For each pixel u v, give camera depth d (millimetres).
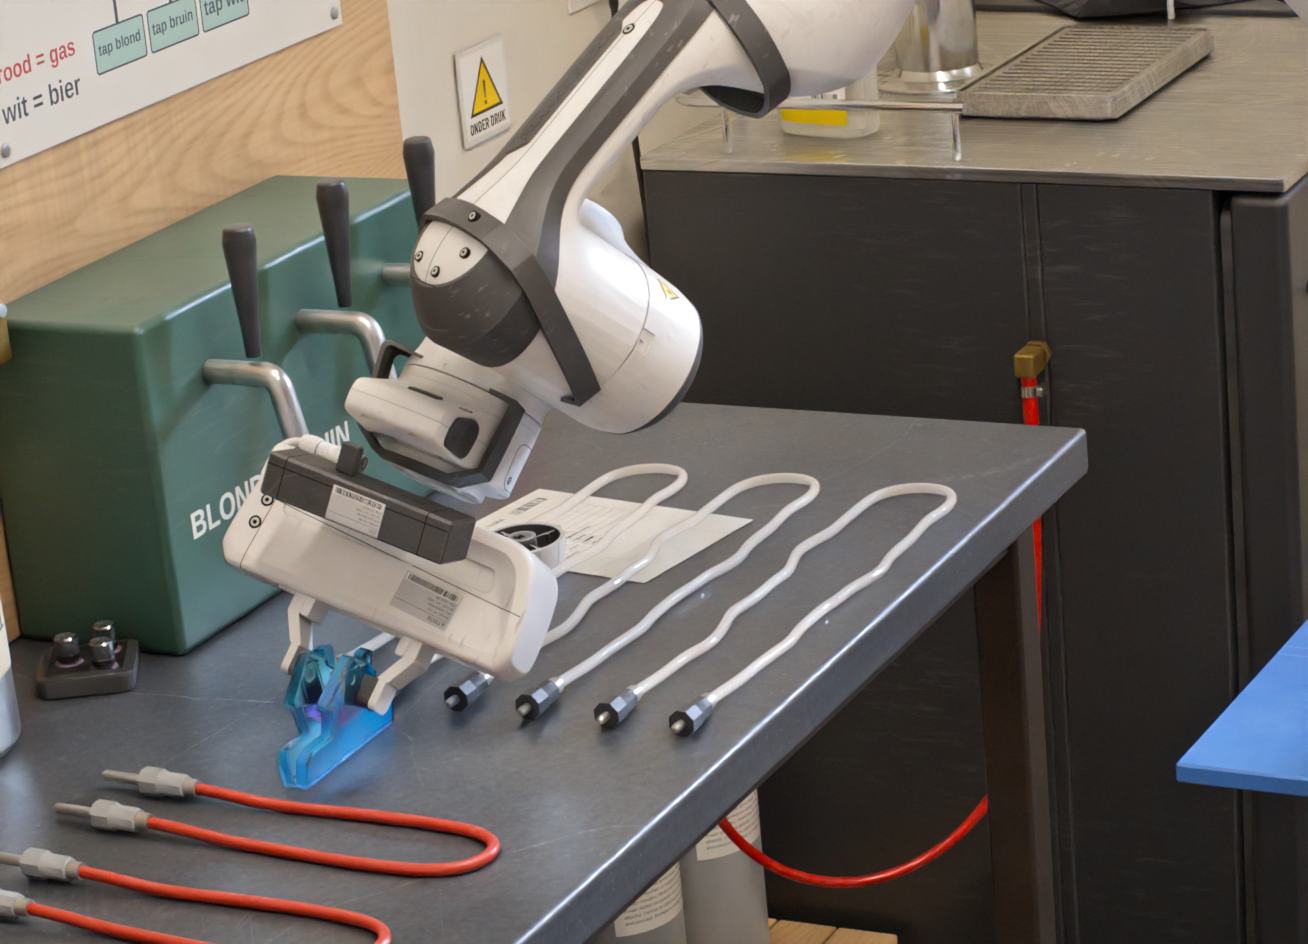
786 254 2996
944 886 3136
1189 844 3009
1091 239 2863
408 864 1860
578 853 1871
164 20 2351
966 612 3033
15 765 2054
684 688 2079
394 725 2064
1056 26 3392
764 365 3042
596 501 2413
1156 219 2831
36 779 2032
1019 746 2505
